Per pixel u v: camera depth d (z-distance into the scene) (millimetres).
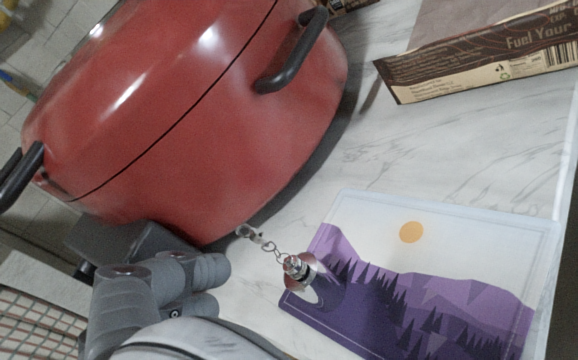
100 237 412
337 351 271
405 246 286
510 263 232
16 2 1130
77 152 313
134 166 326
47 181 351
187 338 56
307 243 354
